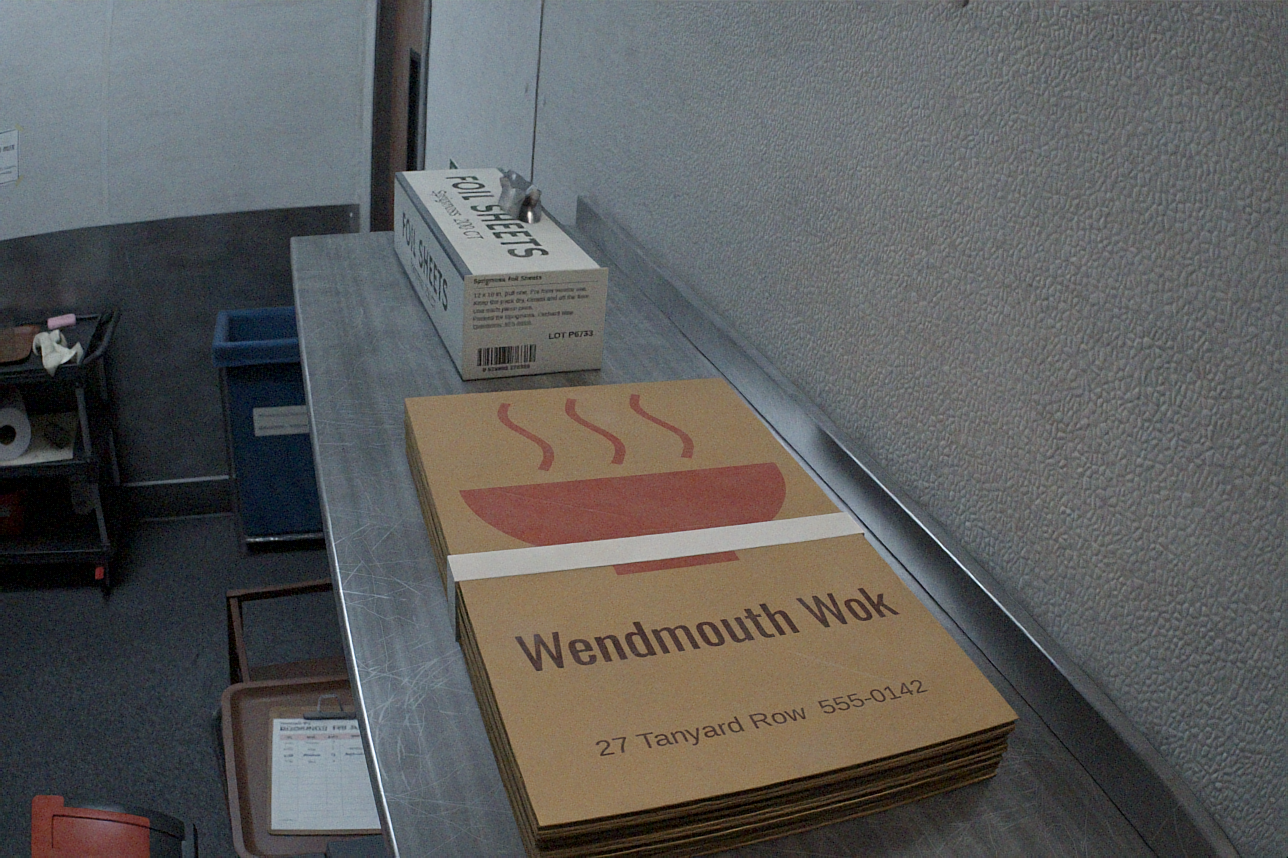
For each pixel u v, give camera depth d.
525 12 1.254
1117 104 0.377
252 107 3.184
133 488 3.605
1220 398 0.342
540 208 0.807
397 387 0.698
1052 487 0.446
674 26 0.813
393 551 0.527
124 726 2.694
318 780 1.645
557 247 0.746
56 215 3.082
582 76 1.052
